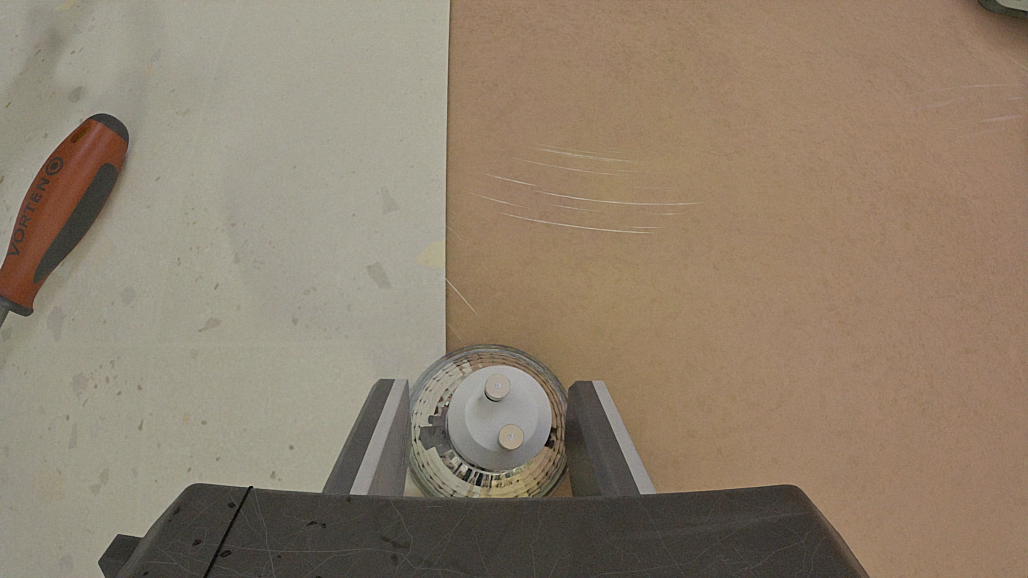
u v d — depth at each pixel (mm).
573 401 128
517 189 180
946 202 193
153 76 189
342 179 176
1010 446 158
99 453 139
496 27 206
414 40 200
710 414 158
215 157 177
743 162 191
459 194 179
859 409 160
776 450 155
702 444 154
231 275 162
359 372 154
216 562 56
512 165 184
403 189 176
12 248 138
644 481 92
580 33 208
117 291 158
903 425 159
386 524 65
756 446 155
